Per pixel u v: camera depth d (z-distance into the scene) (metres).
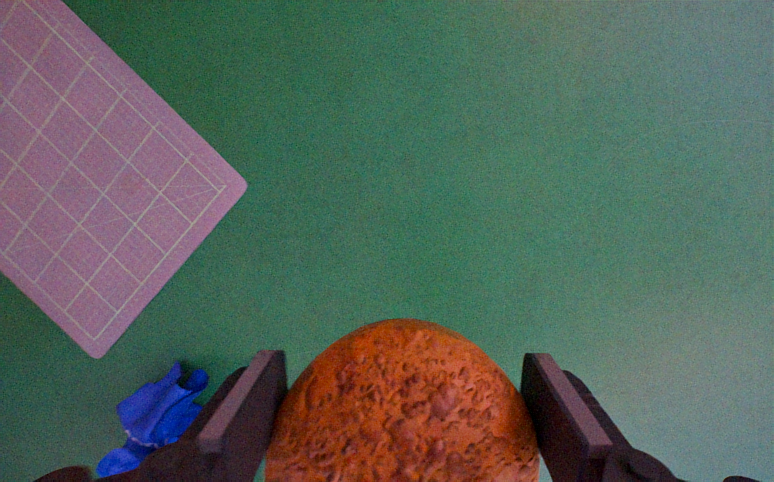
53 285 0.414
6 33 0.379
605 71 0.330
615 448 0.072
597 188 0.344
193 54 0.365
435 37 0.340
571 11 0.326
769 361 0.349
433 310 0.376
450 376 0.095
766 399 0.354
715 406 0.360
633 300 0.354
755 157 0.327
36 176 0.397
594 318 0.360
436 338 0.102
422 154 0.356
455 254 0.366
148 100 0.373
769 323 0.345
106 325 0.414
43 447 0.449
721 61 0.319
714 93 0.323
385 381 0.094
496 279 0.365
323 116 0.360
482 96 0.343
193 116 0.374
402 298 0.377
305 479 0.091
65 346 0.426
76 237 0.402
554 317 0.364
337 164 0.365
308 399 0.098
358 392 0.094
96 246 0.401
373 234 0.371
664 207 0.340
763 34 0.313
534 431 0.098
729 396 0.357
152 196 0.387
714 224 0.338
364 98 0.354
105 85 0.376
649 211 0.342
